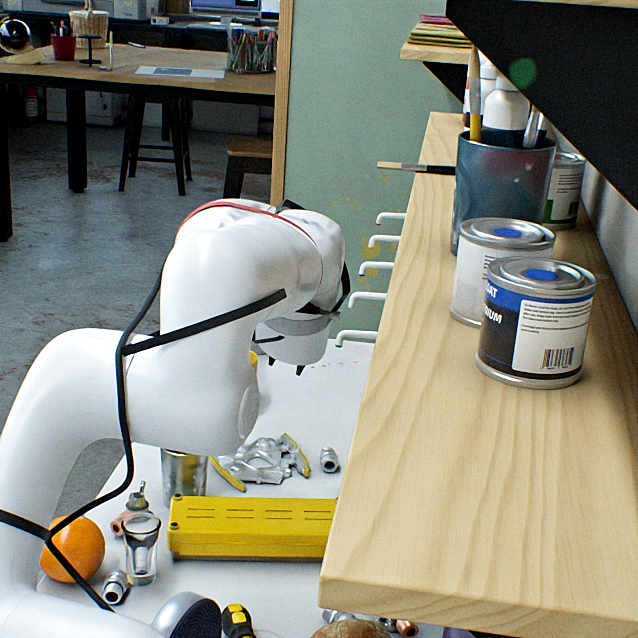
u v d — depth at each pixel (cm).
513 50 44.6
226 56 581.4
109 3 767.2
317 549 123.2
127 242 543.3
